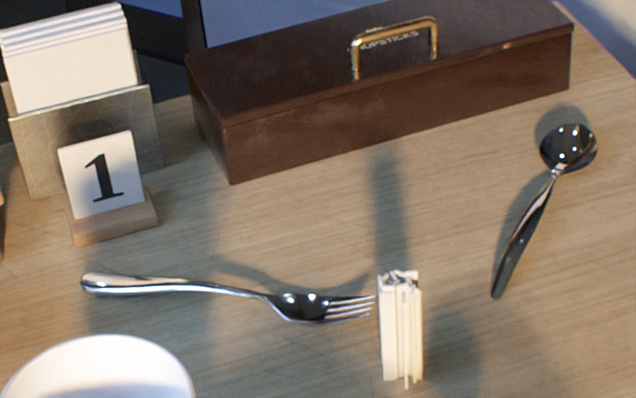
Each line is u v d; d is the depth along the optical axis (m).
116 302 0.840
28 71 0.869
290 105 0.879
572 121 0.917
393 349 0.738
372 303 0.807
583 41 0.990
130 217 0.884
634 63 1.226
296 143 0.904
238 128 0.882
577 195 0.856
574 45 0.988
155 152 0.927
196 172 0.931
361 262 0.836
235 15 1.517
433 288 0.809
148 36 1.661
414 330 0.722
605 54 0.974
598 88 0.942
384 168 0.905
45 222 0.912
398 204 0.874
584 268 0.803
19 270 0.877
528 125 0.920
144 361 0.626
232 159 0.897
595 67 0.962
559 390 0.732
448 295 0.803
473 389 0.743
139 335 0.815
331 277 0.830
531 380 0.741
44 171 0.916
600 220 0.834
